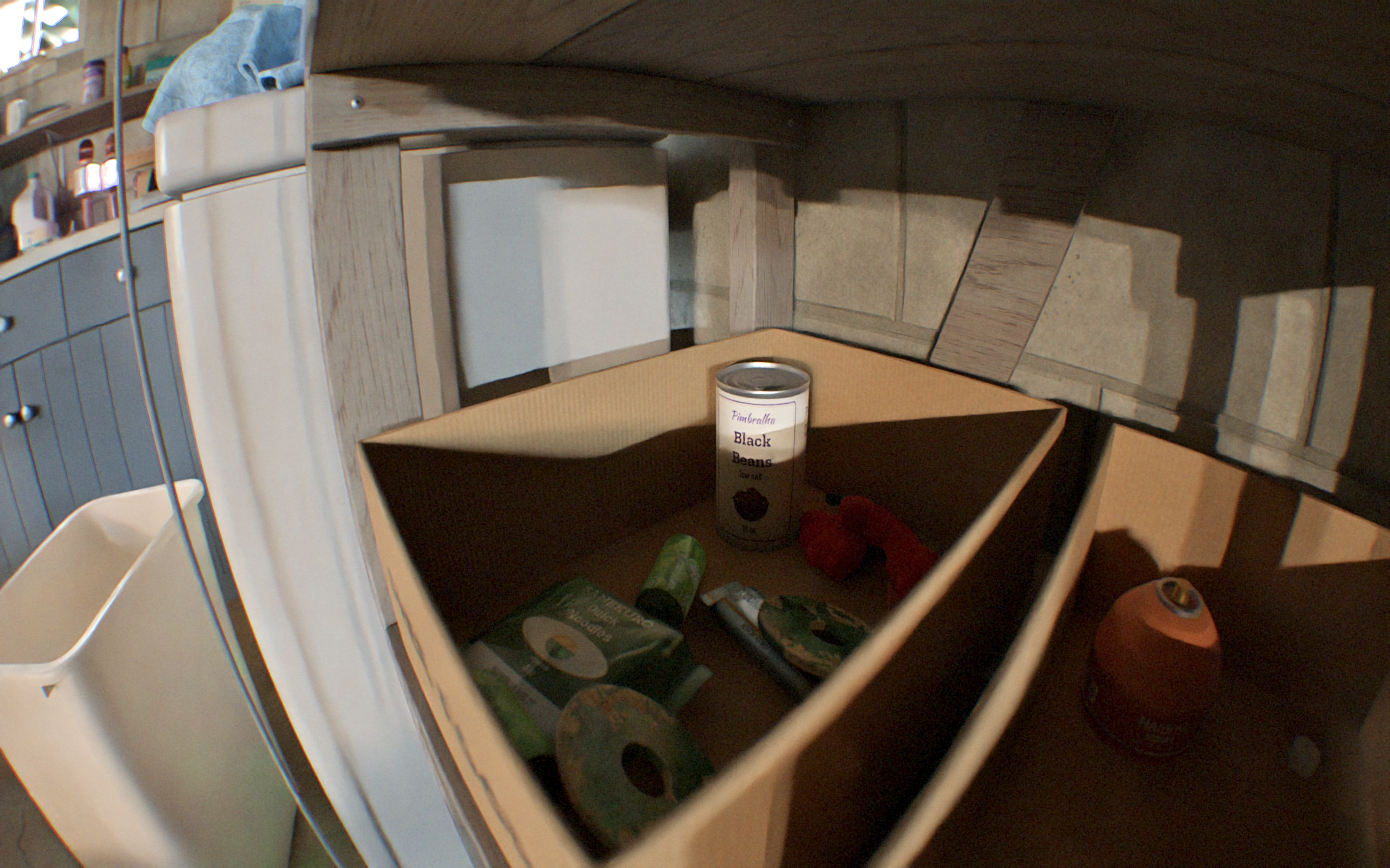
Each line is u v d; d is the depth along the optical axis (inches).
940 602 7.32
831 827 6.71
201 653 18.67
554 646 11.31
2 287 18.12
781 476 16.21
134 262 29.05
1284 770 6.22
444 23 8.46
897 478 17.54
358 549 16.79
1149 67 7.59
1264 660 8.40
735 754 10.29
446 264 17.13
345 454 12.16
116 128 6.52
